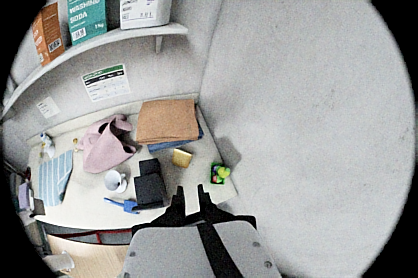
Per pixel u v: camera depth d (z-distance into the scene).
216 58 0.513
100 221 0.307
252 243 0.053
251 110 0.391
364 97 0.075
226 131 0.580
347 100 0.113
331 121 0.157
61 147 0.391
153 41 0.407
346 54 0.081
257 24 0.246
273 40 0.228
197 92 0.806
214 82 0.587
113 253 0.247
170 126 0.562
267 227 0.374
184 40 0.464
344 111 0.124
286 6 0.137
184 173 0.579
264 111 0.338
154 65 0.518
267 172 0.366
